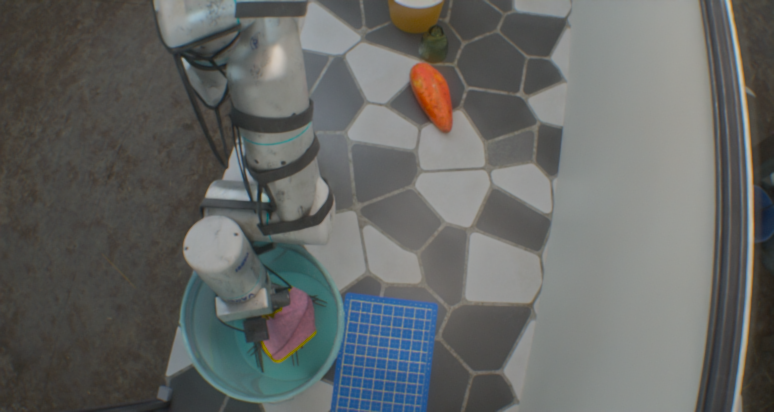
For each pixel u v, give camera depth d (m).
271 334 1.087
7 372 1.705
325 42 1.361
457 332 1.141
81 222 1.924
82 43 2.200
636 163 0.768
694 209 0.550
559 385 0.875
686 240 0.556
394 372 1.107
